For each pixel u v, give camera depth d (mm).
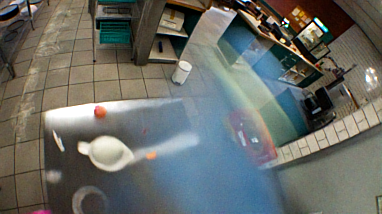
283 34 1958
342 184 1021
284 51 2237
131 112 596
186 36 1645
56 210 375
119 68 1690
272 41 1941
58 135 449
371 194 751
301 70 3073
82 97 1392
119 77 1649
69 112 489
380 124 619
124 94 1605
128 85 1663
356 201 885
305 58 2749
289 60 2536
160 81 1867
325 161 1168
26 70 1153
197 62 2308
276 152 1559
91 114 525
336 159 1066
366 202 791
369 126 714
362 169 838
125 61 1762
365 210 792
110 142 497
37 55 1258
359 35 2007
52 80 1287
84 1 1884
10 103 992
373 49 1808
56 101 1255
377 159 704
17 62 1103
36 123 1104
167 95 1833
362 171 839
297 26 3623
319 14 2780
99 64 1596
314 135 1186
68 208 395
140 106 621
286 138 1550
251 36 1898
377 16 870
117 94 1570
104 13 1116
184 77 1854
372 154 746
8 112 965
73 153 456
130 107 601
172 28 1570
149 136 594
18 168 915
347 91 1080
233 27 2120
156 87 1809
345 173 992
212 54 2584
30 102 1115
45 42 1348
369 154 772
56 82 1303
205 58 2441
